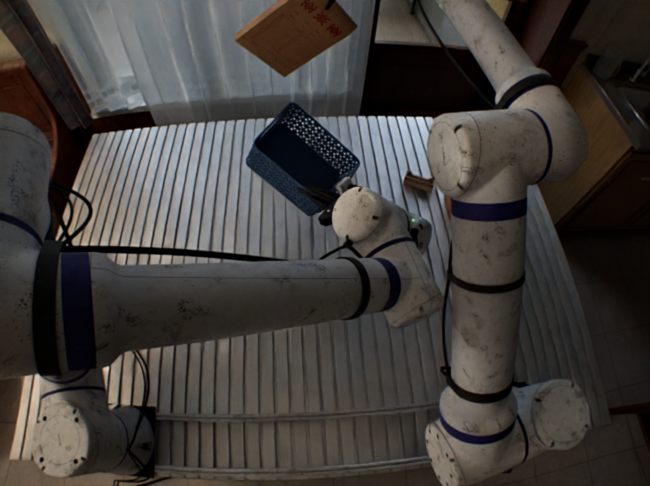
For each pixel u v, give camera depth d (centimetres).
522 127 43.9
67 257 27.3
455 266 54.4
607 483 135.8
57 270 25.5
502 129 43.5
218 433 87.8
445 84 204.9
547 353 100.0
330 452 86.7
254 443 87.1
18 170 27.8
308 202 97.5
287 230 119.4
